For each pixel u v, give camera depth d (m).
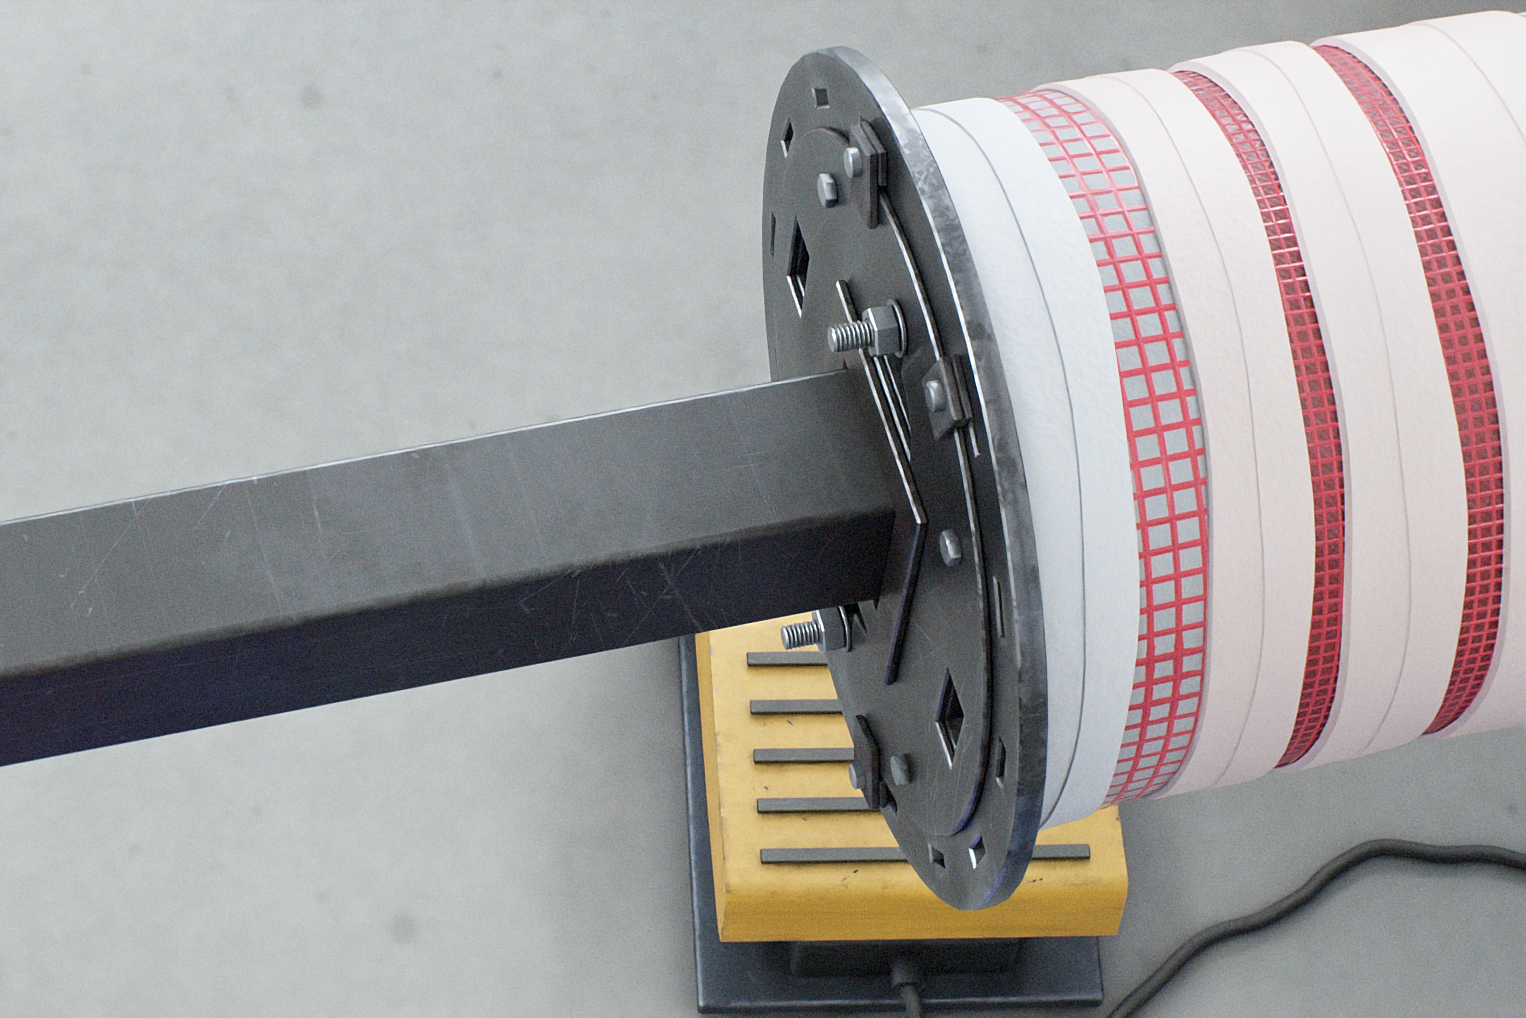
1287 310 1.026
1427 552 1.036
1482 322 1.035
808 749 1.987
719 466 1.072
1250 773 1.095
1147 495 1.014
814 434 1.080
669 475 1.069
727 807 1.967
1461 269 1.038
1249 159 1.052
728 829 1.960
